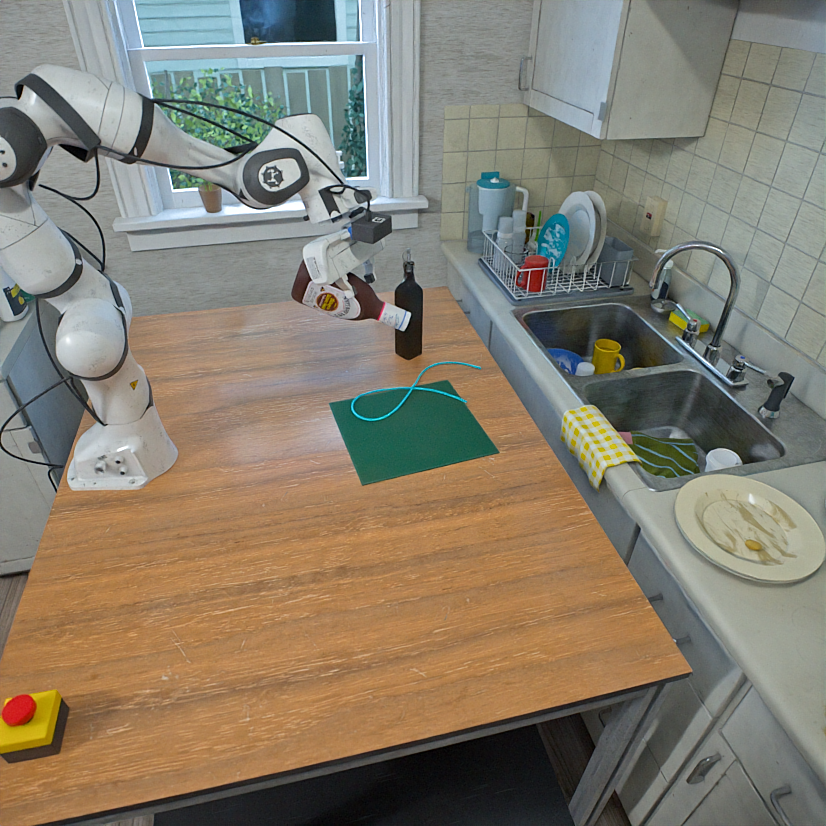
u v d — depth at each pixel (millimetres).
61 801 749
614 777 1156
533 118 2125
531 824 1317
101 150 890
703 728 1084
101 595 1004
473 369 1581
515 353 1719
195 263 2152
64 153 1844
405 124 2023
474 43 1937
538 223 2285
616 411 1623
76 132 843
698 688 1084
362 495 1202
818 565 1032
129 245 2058
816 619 980
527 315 1856
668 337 1733
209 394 1481
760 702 926
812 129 1361
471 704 861
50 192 1899
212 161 1038
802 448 1333
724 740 1029
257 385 1514
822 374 1409
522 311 1855
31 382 1756
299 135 981
